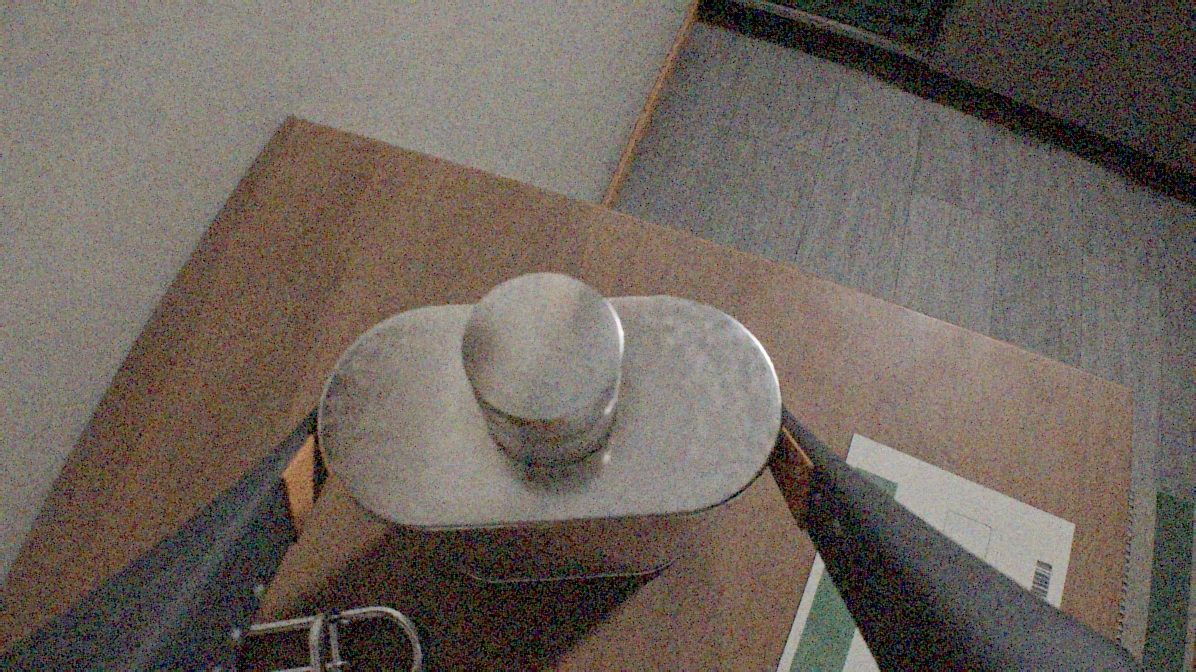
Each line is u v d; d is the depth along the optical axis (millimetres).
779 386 139
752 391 138
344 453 130
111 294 251
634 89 1136
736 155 1324
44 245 212
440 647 226
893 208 1289
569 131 839
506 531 136
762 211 1272
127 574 84
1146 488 1071
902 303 1204
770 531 247
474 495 128
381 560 237
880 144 1354
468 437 132
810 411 266
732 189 1289
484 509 127
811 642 230
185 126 261
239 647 96
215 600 89
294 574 233
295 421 256
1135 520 1047
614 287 285
